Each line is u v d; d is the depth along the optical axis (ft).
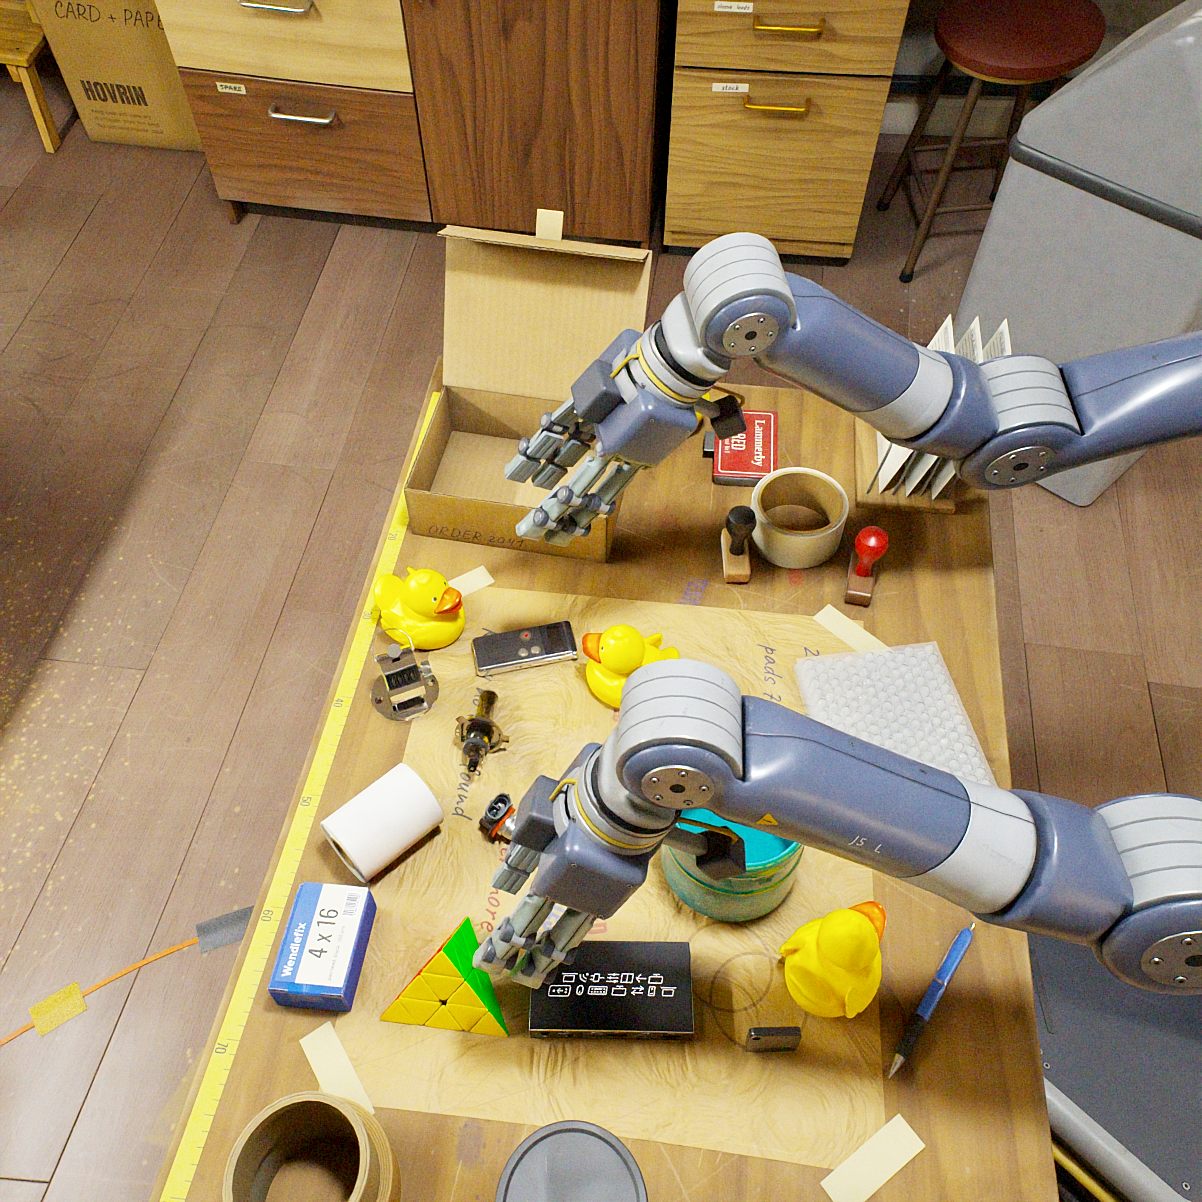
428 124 8.435
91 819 6.406
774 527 3.702
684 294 2.803
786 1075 2.884
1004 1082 2.883
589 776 2.250
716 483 4.020
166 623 7.165
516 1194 2.493
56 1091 5.617
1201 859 2.233
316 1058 2.916
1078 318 6.809
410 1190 2.752
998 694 3.517
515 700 3.511
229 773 6.554
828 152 8.167
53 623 7.174
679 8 7.567
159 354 8.576
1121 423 3.170
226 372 8.469
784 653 3.605
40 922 6.082
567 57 7.908
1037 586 7.279
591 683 3.471
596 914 2.348
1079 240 6.538
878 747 2.210
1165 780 6.506
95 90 9.697
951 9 8.086
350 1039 2.941
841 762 2.113
